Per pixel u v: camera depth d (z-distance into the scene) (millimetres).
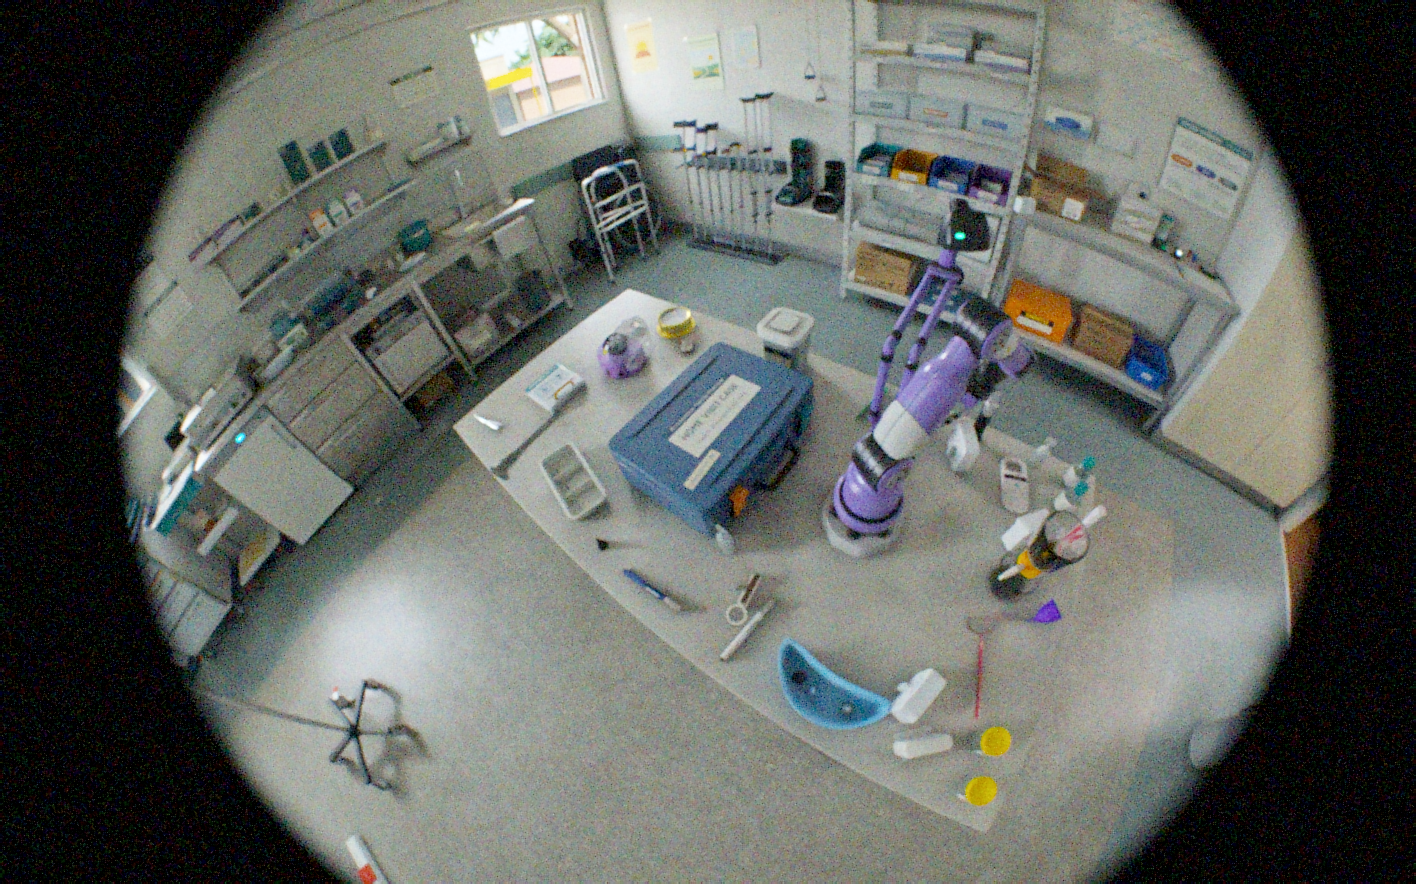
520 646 1309
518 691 1187
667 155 3038
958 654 523
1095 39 879
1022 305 1749
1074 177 1315
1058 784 715
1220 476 1214
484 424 1004
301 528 1598
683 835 840
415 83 1570
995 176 1656
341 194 1565
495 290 2796
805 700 518
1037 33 879
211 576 1138
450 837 759
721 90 2329
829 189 2416
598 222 3214
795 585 650
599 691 1191
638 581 672
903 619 581
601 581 689
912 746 401
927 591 605
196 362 1089
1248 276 792
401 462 2036
